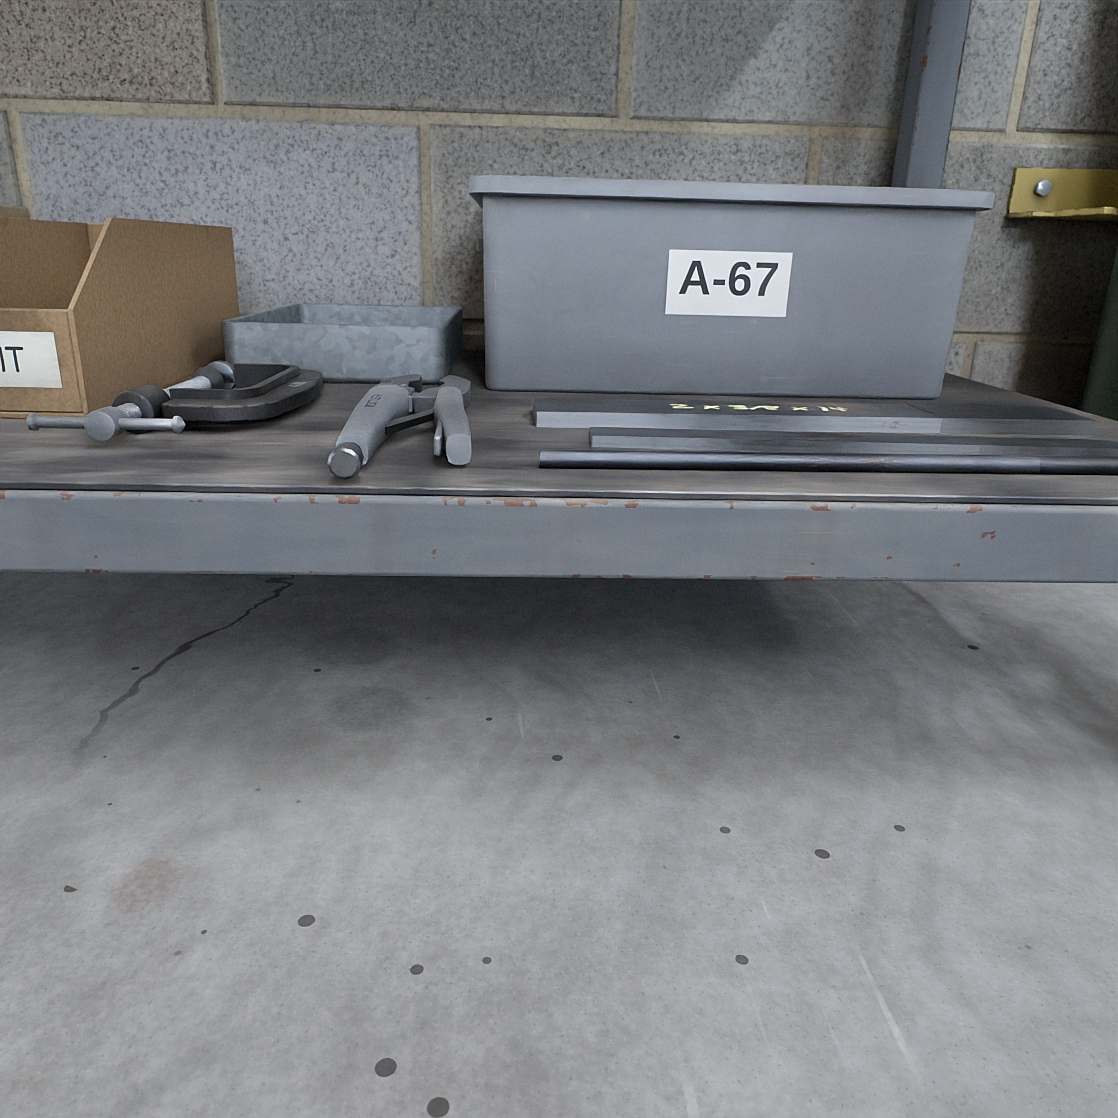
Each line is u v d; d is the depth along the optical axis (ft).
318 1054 1.011
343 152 2.877
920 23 2.729
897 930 1.222
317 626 2.146
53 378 1.642
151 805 1.448
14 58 2.751
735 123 2.907
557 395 2.111
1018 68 2.885
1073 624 2.283
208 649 2.009
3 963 1.125
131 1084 0.969
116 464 1.348
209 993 1.089
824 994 1.112
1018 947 1.198
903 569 1.324
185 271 2.146
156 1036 1.028
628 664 1.992
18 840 1.355
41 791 1.477
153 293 1.959
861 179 2.969
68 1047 1.011
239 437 1.559
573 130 2.885
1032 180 2.976
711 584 2.492
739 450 1.564
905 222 2.037
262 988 1.098
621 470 1.397
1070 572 1.337
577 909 1.245
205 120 2.830
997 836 1.429
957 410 1.860
